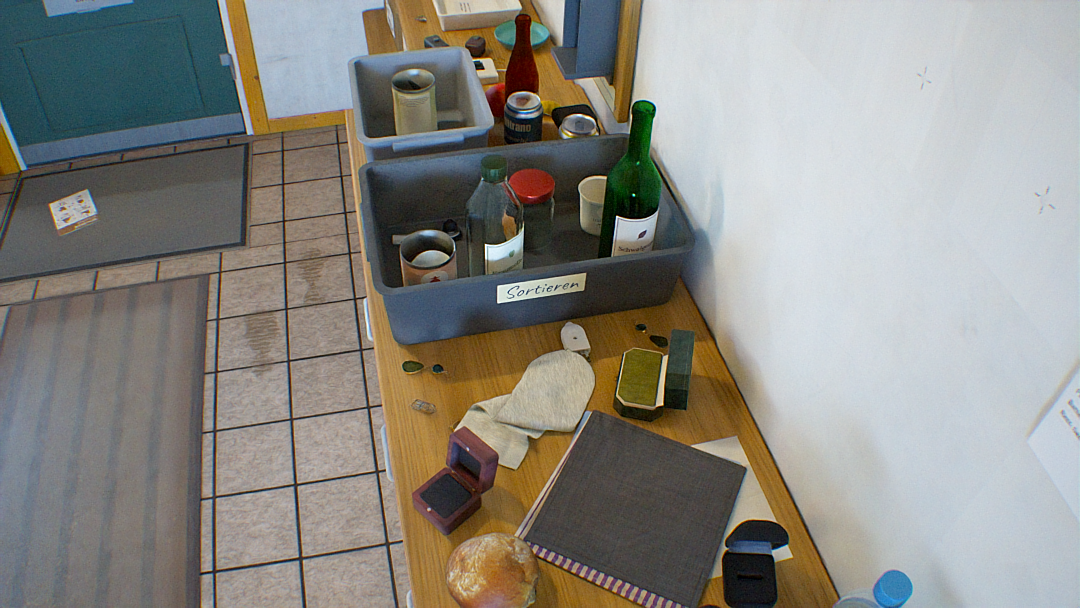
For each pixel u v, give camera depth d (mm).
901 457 741
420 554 906
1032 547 571
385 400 1057
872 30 687
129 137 2881
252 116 2946
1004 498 601
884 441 768
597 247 1271
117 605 1711
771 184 924
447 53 1447
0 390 2118
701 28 1038
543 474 988
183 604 1731
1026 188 539
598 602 873
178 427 2071
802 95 825
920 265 677
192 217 2654
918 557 728
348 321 2366
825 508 901
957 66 588
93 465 1971
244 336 2310
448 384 1080
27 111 2691
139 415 2090
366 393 2187
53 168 2850
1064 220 507
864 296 771
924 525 714
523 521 940
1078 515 517
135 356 2232
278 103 2952
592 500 959
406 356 1111
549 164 1285
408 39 1770
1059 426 531
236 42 2725
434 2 1805
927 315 677
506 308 1111
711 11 1000
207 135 2966
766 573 885
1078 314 506
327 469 2013
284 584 1790
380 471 2018
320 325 2351
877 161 716
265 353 2269
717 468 995
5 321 2300
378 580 1811
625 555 909
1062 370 526
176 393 2149
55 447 2000
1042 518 558
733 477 986
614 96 1372
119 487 1932
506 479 981
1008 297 574
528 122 1353
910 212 680
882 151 706
